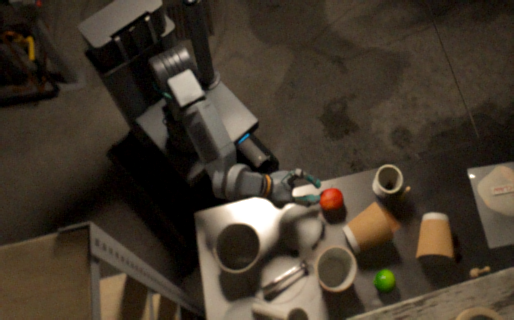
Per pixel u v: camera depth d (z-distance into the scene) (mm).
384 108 2710
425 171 1659
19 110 2460
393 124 2674
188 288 2196
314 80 2735
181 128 1692
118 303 1009
